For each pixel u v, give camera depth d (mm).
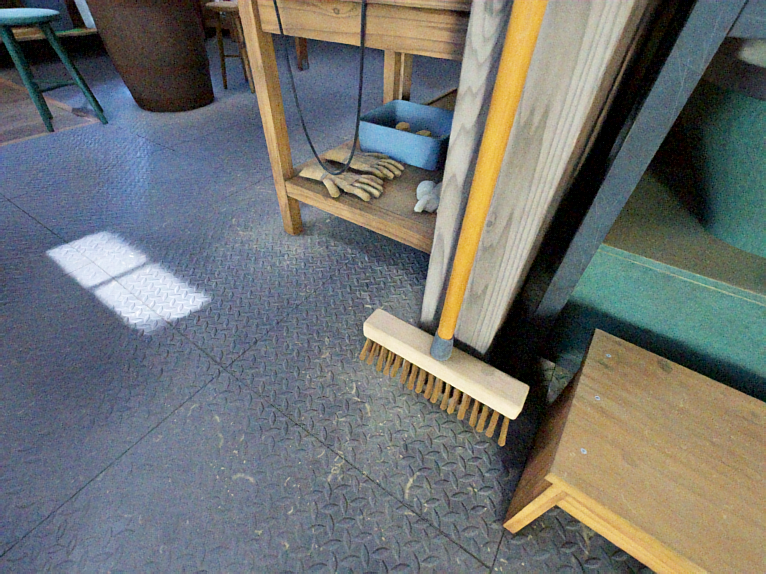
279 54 3238
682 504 340
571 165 408
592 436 387
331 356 753
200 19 3491
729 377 496
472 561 498
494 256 413
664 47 611
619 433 391
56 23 2622
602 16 245
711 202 494
